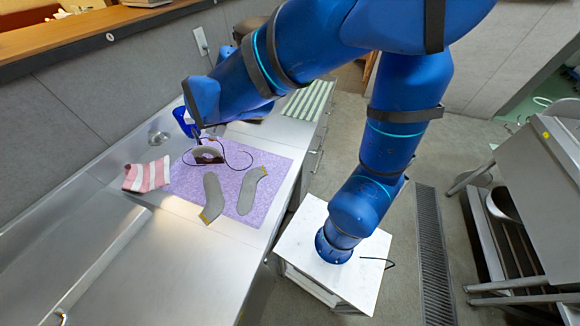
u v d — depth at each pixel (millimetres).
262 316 970
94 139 645
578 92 2605
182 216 622
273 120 950
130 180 651
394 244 1314
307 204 856
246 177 712
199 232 587
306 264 697
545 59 1681
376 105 311
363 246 737
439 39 162
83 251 507
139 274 513
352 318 1058
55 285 457
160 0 747
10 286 455
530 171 932
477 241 1321
